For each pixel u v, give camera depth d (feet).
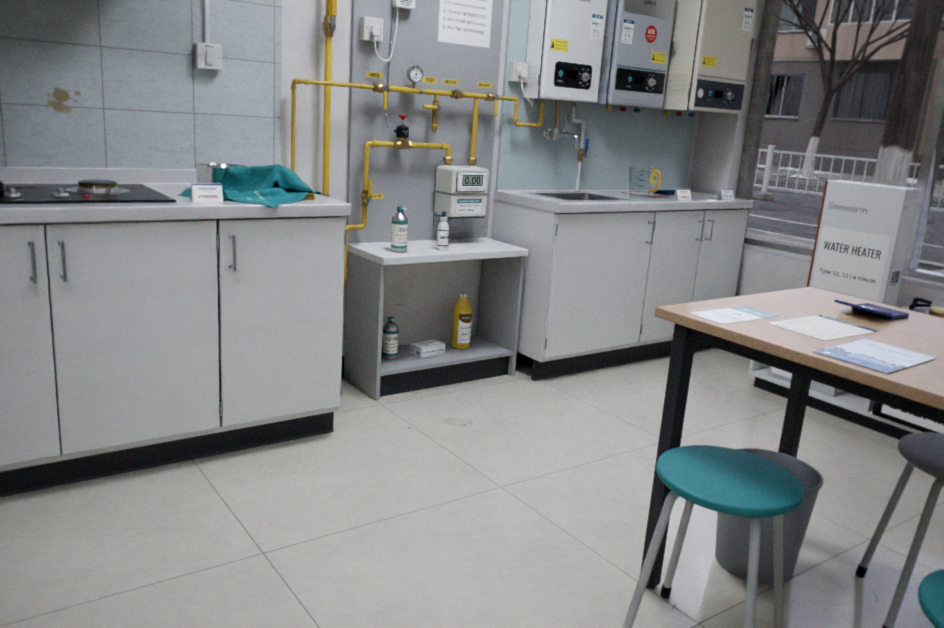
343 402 10.334
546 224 11.116
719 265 13.326
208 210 7.622
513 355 11.722
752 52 13.478
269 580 6.421
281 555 6.784
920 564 7.342
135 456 8.070
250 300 8.158
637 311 12.392
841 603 6.644
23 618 5.767
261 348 8.363
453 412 10.251
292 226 8.225
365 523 7.394
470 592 6.445
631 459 9.194
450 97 11.090
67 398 7.348
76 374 7.342
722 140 13.985
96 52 8.441
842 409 10.967
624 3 11.882
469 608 6.237
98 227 7.139
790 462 7.218
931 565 7.338
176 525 7.139
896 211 10.741
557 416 10.358
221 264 7.885
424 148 11.049
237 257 7.963
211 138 9.361
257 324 8.269
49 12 8.104
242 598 6.168
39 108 8.263
